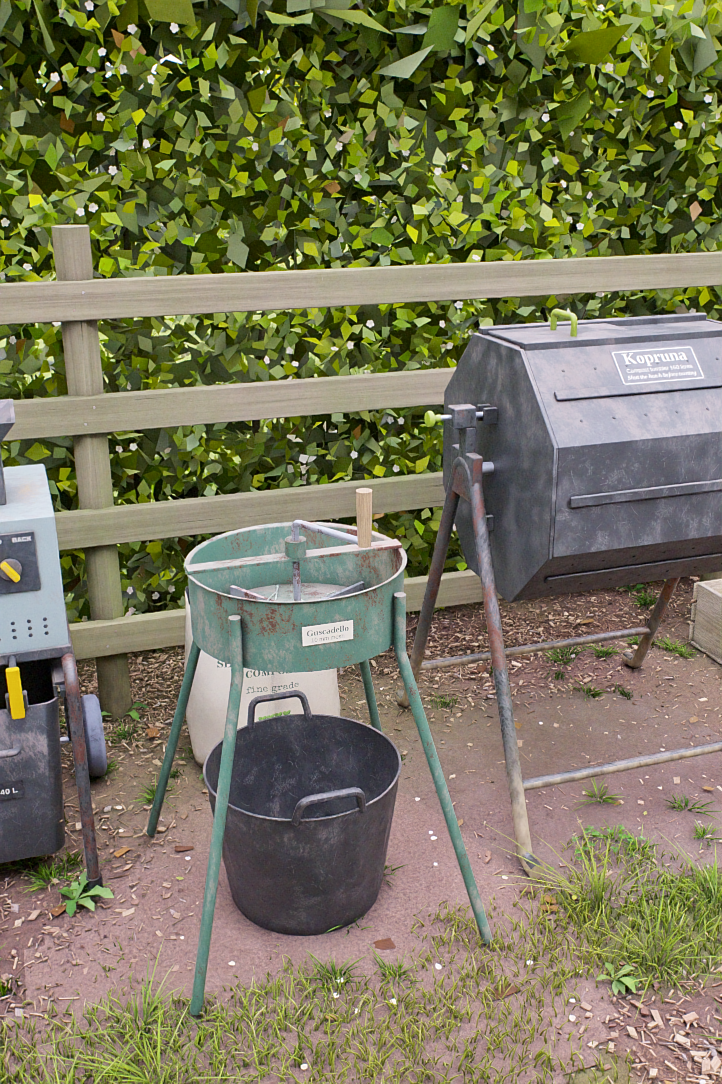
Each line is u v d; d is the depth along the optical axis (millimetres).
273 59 2739
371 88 2915
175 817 2482
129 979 1991
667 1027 1880
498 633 2298
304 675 2598
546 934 2051
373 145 3065
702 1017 1900
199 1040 1845
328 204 3006
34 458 2914
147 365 2906
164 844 2384
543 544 2177
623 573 2370
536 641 3364
